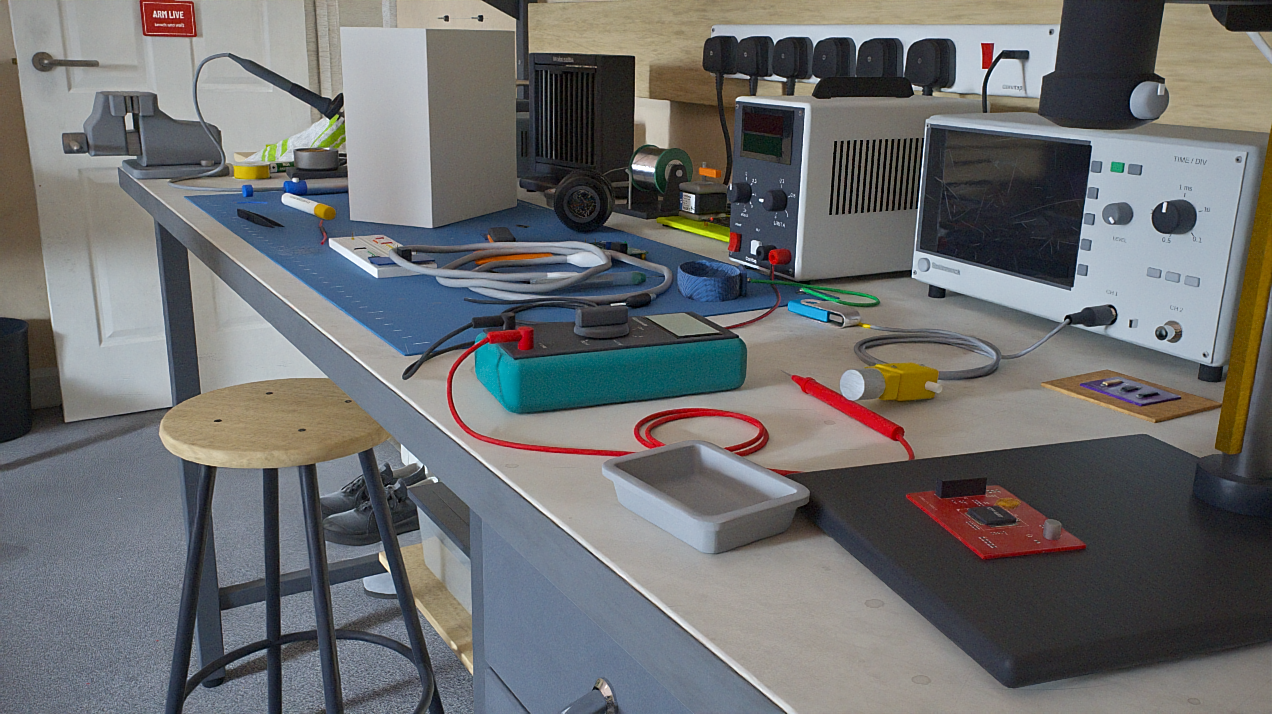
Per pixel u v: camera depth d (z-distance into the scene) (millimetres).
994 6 1094
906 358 765
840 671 385
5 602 2233
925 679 382
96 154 1571
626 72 1425
